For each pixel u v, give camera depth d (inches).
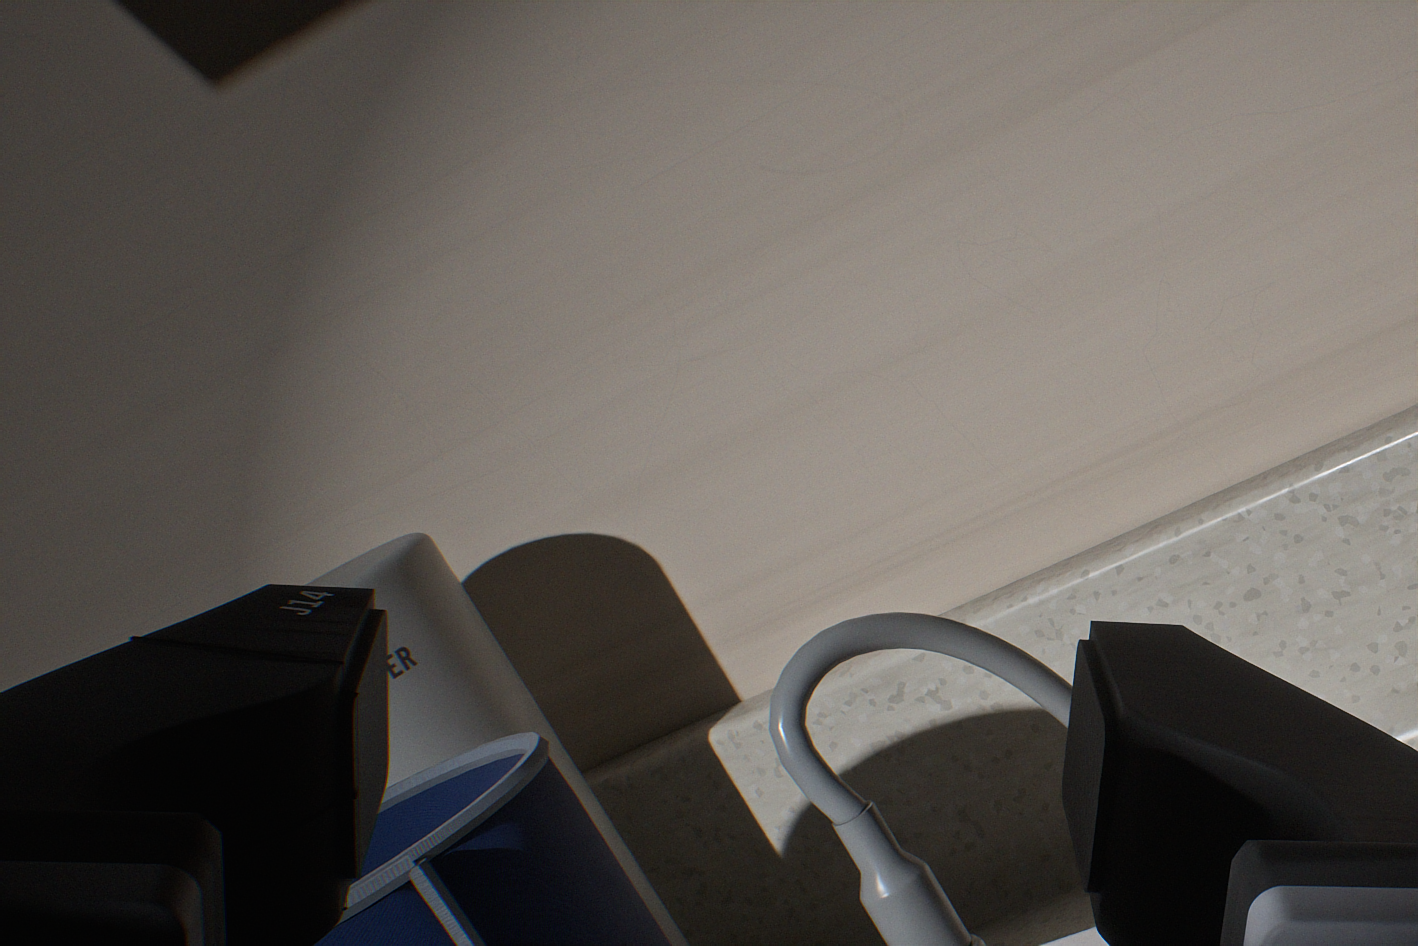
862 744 25.99
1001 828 26.06
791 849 26.68
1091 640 8.23
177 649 7.08
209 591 27.80
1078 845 8.08
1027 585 25.20
